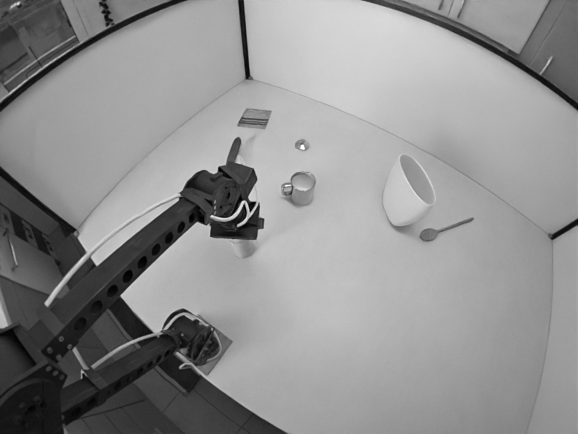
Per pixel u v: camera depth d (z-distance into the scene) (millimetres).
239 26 966
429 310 659
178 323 460
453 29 539
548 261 726
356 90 980
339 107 1108
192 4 691
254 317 652
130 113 770
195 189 380
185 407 1161
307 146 963
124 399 890
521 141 654
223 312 655
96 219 790
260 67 1159
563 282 610
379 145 1002
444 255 752
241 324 641
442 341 607
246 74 1226
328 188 877
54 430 114
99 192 807
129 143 839
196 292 680
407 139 1018
